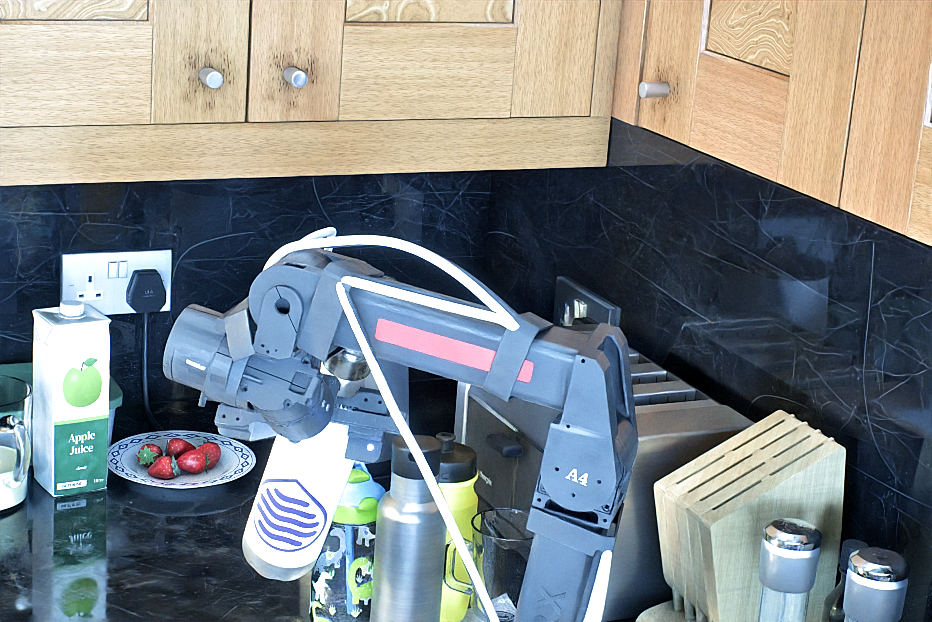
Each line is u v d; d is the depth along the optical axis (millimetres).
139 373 2450
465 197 2582
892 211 1789
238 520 2122
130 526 2084
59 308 2149
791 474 1785
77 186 2338
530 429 2014
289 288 1352
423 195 2552
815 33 1885
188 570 1986
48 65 1952
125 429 2371
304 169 2118
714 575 1779
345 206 2506
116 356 2429
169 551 2028
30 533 2047
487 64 2174
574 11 2202
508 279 2562
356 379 1544
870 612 1651
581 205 2358
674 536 1838
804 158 1915
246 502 2174
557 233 2422
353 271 1351
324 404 1449
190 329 1401
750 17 2002
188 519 2115
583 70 2232
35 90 1954
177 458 2250
